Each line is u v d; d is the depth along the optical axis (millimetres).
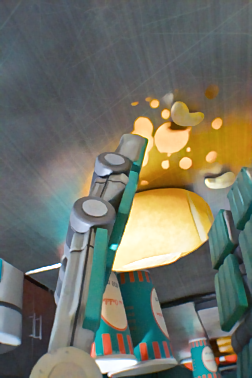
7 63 188
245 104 240
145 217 289
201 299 643
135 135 161
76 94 213
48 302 2818
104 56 193
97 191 127
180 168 294
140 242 290
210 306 673
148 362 397
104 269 94
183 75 212
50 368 67
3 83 199
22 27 173
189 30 187
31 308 2524
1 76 195
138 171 144
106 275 132
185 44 194
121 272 477
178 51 197
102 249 97
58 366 67
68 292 88
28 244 372
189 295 633
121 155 143
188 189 324
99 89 212
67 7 168
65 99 215
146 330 423
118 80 208
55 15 170
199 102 233
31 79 199
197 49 198
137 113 233
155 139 257
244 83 224
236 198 160
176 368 5833
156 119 241
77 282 89
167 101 228
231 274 144
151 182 305
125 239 293
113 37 184
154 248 292
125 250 296
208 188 328
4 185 279
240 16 185
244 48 202
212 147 276
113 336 341
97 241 99
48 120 227
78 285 87
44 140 242
